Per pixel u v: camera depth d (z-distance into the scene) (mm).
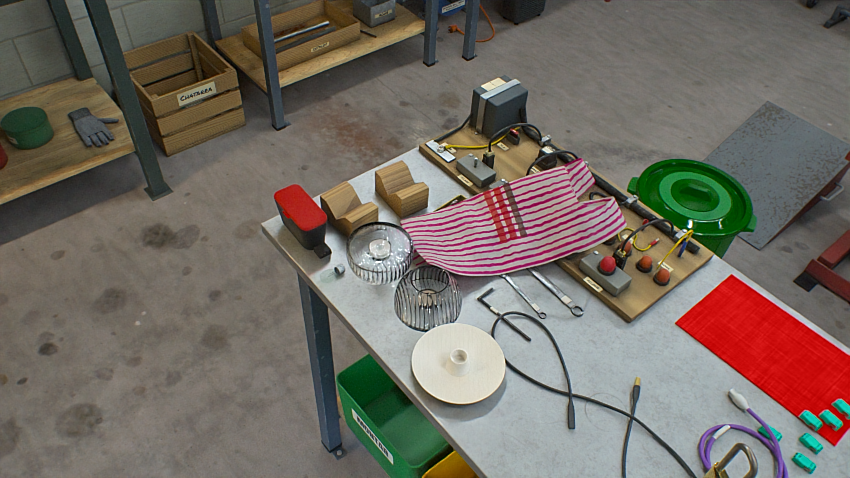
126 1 2573
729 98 3029
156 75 2748
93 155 2291
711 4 3618
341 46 2848
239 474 1769
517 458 922
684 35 3386
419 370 992
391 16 2992
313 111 2835
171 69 2776
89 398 1898
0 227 2320
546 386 995
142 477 1753
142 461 1782
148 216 2384
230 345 2037
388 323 1065
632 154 2732
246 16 2948
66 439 1814
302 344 2050
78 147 2316
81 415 1863
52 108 2455
